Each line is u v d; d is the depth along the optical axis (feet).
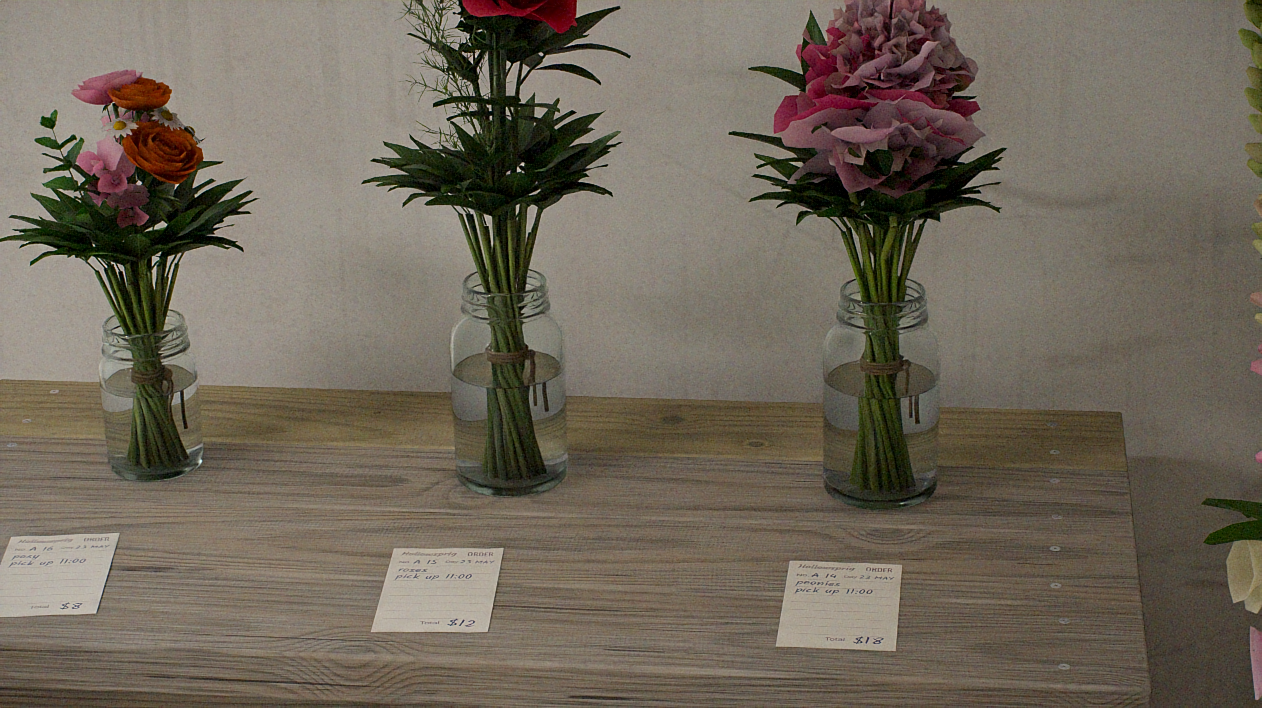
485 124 6.928
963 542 6.858
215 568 6.806
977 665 6.245
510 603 6.590
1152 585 8.034
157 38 7.806
